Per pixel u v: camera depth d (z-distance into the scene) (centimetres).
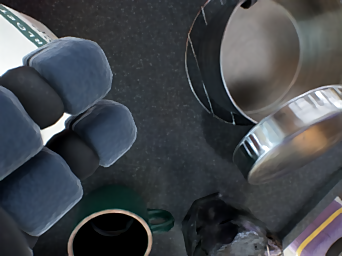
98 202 28.5
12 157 5.5
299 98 25.7
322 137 29.5
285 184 41.0
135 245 32.7
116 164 33.5
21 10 26.6
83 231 32.9
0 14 14.6
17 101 5.5
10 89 5.5
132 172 34.3
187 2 30.3
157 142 34.0
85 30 28.5
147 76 31.4
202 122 34.8
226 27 23.7
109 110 7.5
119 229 35.3
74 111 6.5
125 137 7.9
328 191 41.9
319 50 31.8
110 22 28.9
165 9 29.9
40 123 6.0
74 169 7.0
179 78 32.4
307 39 33.2
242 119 36.1
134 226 35.3
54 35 25.6
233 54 32.6
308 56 33.7
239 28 31.9
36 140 5.8
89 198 30.2
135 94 31.7
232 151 37.1
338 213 69.1
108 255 32.3
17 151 5.6
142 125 32.9
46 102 5.8
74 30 28.3
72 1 27.5
